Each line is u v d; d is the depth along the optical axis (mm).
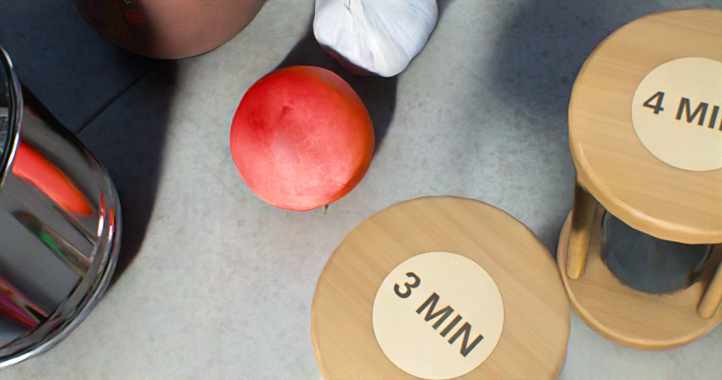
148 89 465
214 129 452
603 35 444
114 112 463
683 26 296
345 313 277
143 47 437
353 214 428
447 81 446
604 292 391
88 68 473
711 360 387
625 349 392
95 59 475
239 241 431
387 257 281
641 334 383
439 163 432
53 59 478
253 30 469
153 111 460
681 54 292
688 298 385
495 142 432
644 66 293
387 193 430
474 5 458
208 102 458
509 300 272
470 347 269
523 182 424
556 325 268
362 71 429
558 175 423
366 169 414
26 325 379
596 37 444
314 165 393
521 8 455
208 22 428
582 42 444
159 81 466
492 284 274
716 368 385
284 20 469
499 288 274
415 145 436
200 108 457
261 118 394
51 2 490
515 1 456
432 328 272
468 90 443
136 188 447
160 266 431
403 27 420
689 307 384
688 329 381
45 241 358
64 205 366
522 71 443
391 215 286
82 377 417
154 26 422
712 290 355
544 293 272
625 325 385
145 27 423
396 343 272
